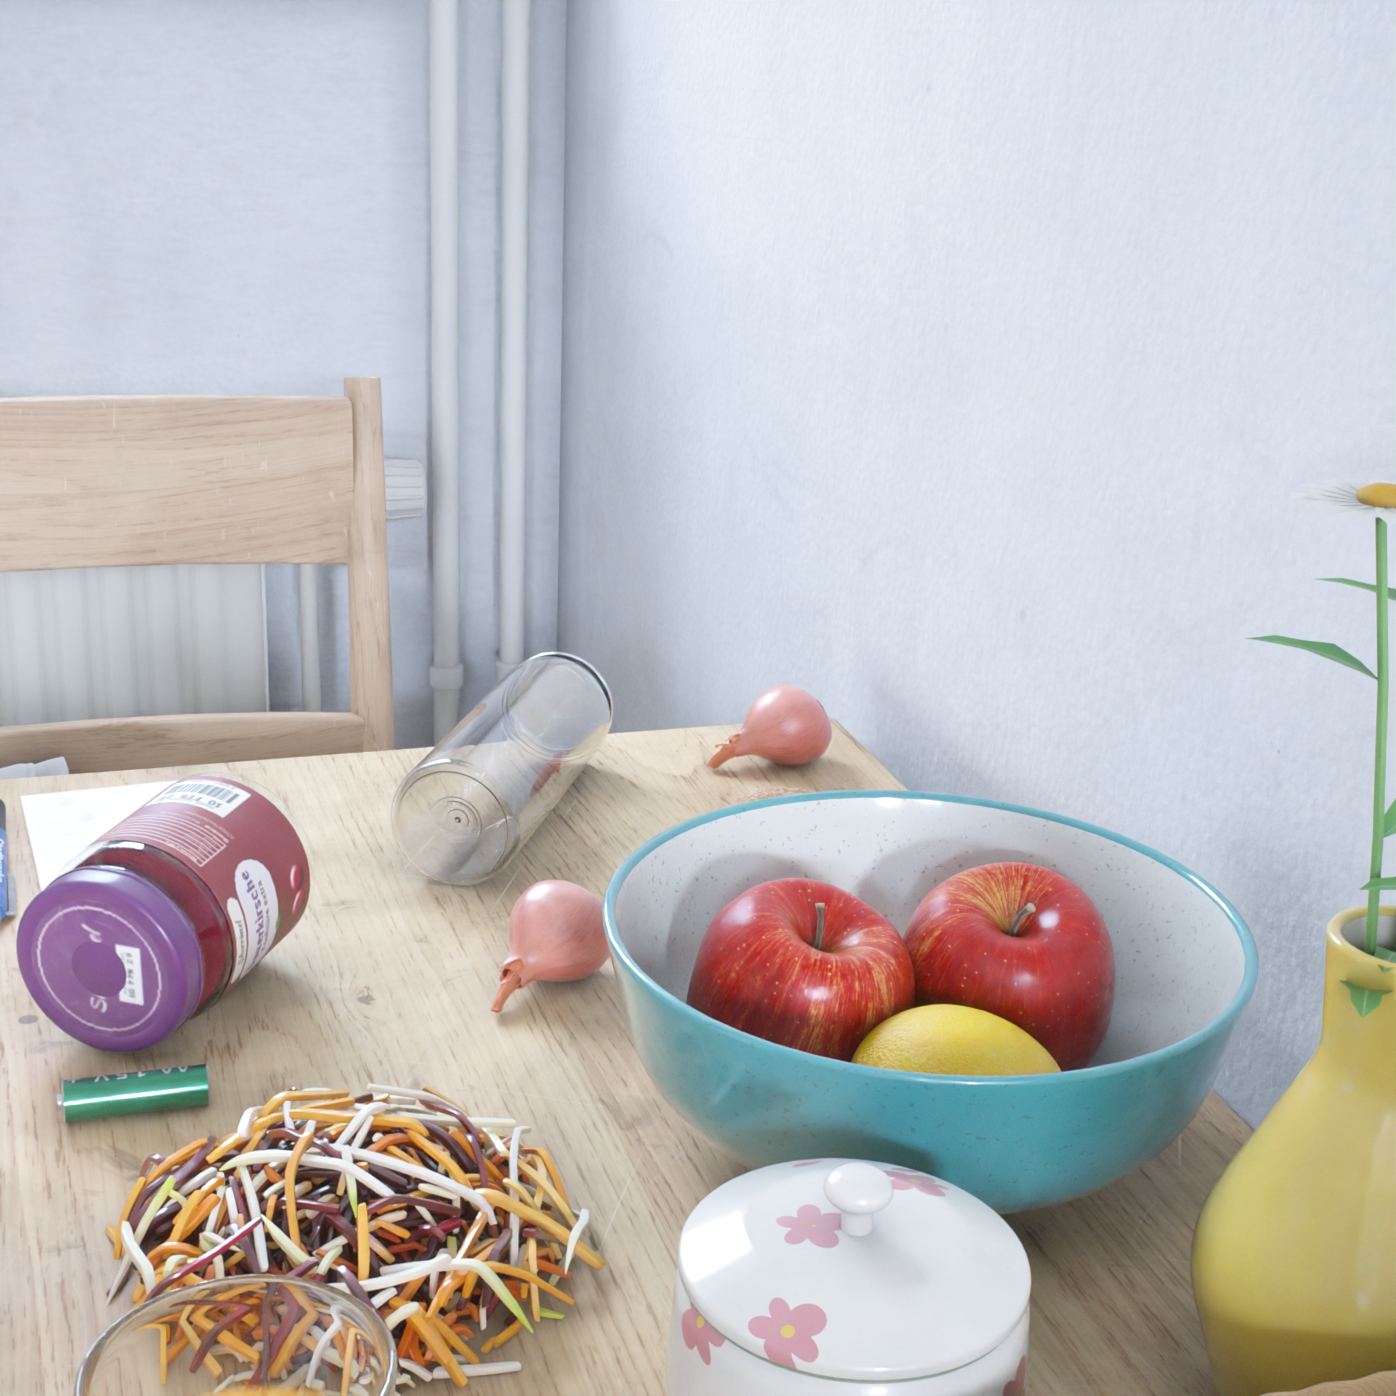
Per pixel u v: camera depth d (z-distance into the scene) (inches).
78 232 63.03
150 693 64.38
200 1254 24.67
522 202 64.41
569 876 36.45
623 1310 25.16
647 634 60.97
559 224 67.16
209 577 63.52
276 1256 24.53
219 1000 31.89
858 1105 24.25
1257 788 30.48
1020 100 36.20
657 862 29.65
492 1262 24.19
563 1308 25.15
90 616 63.06
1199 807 32.06
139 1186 25.55
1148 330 32.57
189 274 64.36
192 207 63.73
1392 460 26.96
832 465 45.86
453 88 62.70
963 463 39.37
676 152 55.18
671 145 55.55
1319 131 28.01
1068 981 27.77
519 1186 25.84
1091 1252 26.63
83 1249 25.94
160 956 29.26
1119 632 34.07
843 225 44.33
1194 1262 23.22
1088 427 34.62
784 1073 24.44
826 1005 26.88
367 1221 24.20
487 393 68.32
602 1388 23.82
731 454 52.48
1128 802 34.17
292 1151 25.27
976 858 31.60
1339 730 28.45
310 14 62.88
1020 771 37.92
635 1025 26.72
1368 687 27.77
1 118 61.38
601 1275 25.79
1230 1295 22.42
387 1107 26.10
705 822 30.53
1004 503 37.81
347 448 53.51
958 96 38.55
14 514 52.41
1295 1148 22.18
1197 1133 29.37
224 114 63.11
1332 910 28.90
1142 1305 25.65
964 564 39.62
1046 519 36.28
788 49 46.76
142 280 64.02
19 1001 31.66
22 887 35.29
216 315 65.00
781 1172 22.64
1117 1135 24.95
